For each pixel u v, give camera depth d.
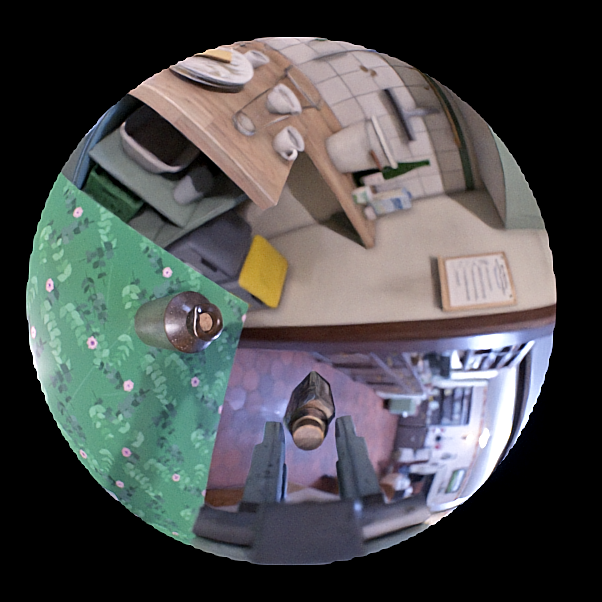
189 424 0.340
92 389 0.222
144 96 0.216
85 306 0.231
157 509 0.231
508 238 0.624
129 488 0.210
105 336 0.253
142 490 0.229
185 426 0.334
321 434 0.120
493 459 1.955
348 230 1.109
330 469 2.329
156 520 0.209
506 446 1.434
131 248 0.293
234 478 1.288
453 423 4.460
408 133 0.663
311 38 0.338
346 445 0.116
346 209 0.851
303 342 1.005
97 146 0.395
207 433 0.365
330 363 2.081
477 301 0.633
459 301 0.675
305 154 0.930
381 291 0.894
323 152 0.681
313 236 1.285
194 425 0.348
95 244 0.245
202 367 0.380
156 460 0.274
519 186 0.390
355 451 0.109
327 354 1.807
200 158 0.738
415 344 0.765
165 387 0.319
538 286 0.474
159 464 0.276
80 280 0.226
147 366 0.301
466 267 0.702
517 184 0.392
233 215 0.930
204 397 0.374
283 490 0.109
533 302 0.480
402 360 1.512
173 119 0.284
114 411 0.243
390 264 0.923
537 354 1.416
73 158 0.332
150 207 0.901
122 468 0.219
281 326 1.114
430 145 0.701
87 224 0.231
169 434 0.307
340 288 1.018
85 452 0.170
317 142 0.656
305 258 1.238
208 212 0.606
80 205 0.216
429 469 4.164
